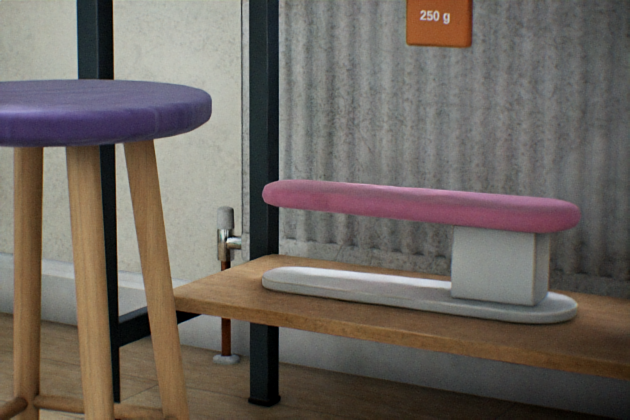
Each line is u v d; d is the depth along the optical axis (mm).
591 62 1791
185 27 2194
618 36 1768
